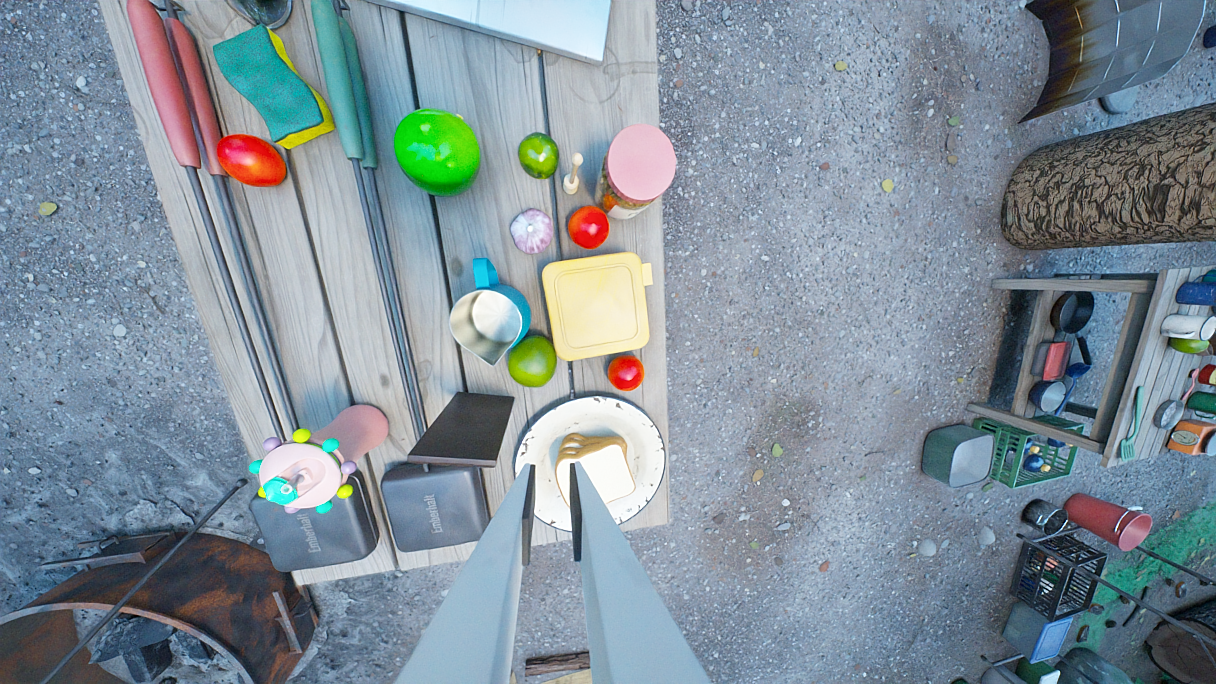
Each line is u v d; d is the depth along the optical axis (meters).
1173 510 2.169
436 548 0.501
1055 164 1.251
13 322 0.966
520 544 0.081
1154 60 1.035
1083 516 1.851
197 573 1.067
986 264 1.460
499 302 0.459
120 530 1.149
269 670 1.100
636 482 0.547
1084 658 2.296
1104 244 1.235
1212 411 1.129
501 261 0.449
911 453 1.642
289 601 1.214
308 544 0.450
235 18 0.350
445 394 0.477
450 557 0.537
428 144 0.321
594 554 0.066
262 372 0.398
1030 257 1.491
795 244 1.297
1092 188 1.148
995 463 1.710
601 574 0.060
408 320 0.447
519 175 0.429
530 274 0.458
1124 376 1.141
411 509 0.461
